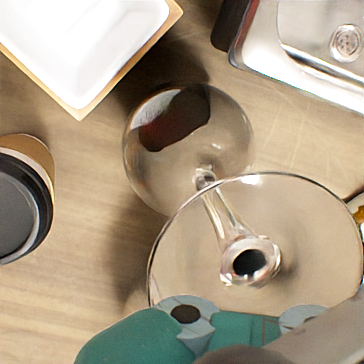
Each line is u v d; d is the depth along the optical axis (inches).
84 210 14.72
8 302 15.47
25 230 10.32
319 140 14.89
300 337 2.70
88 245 15.13
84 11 11.95
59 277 15.39
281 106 14.36
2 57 12.94
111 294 15.84
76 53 12.28
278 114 14.44
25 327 15.86
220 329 4.13
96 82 11.58
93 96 11.69
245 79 13.95
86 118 13.77
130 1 11.68
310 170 15.20
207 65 13.68
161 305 4.46
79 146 14.02
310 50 11.82
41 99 13.44
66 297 15.67
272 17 8.96
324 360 2.48
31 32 11.73
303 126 14.67
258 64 9.23
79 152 14.08
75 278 15.47
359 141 15.07
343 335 2.62
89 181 14.42
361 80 12.23
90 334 16.27
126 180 14.56
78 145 14.01
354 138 15.01
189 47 13.45
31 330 15.93
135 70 13.48
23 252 10.39
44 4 11.71
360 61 12.07
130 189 14.67
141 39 11.36
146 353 3.82
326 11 11.55
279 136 14.68
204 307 4.44
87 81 11.78
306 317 4.26
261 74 9.36
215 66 13.72
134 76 13.54
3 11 11.33
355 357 2.51
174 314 4.30
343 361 2.49
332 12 11.58
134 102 13.78
